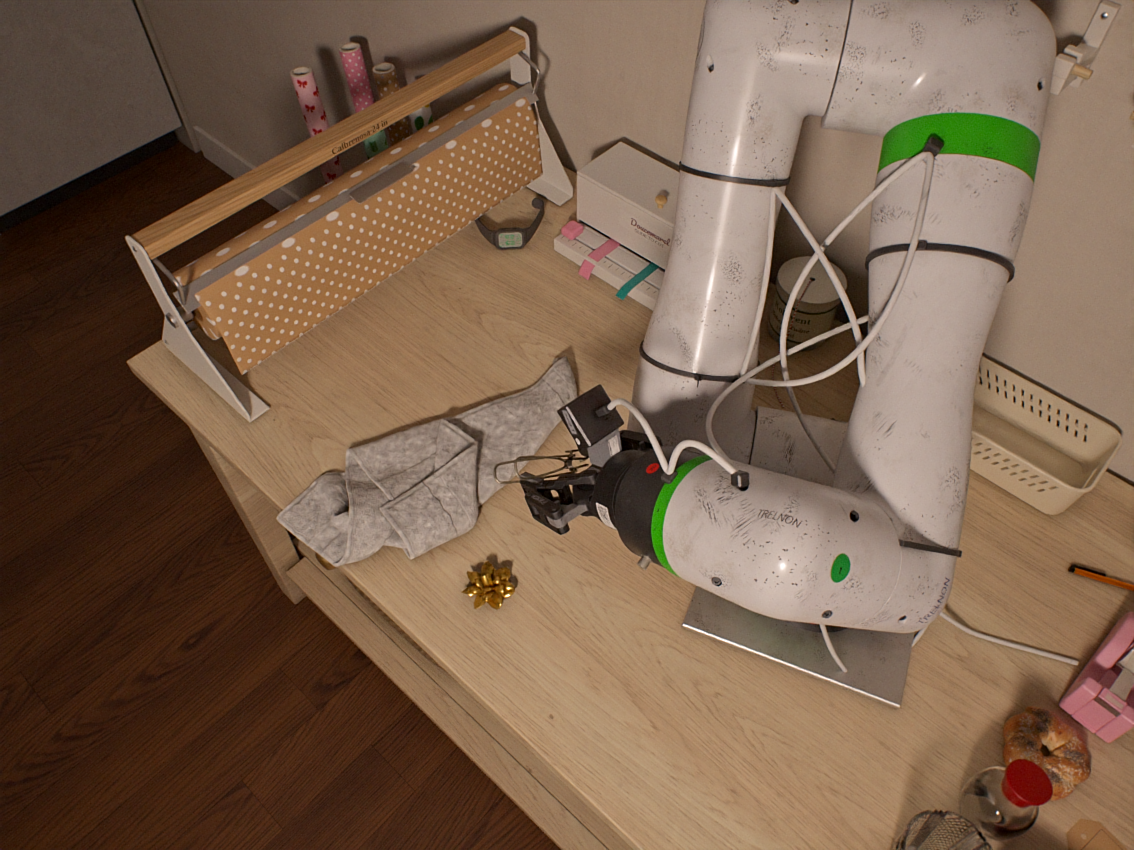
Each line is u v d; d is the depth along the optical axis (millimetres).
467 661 1008
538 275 1398
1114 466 1179
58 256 2516
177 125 2709
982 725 964
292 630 1821
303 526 1112
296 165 1153
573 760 940
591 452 783
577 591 1061
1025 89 689
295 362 1285
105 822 1594
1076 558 1090
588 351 1299
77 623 1830
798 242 1325
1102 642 1017
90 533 1961
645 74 1334
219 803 1614
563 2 1361
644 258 1414
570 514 790
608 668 1003
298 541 1778
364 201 1224
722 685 991
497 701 979
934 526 672
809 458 864
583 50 1393
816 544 587
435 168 1304
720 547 625
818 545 588
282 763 1658
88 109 2480
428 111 1636
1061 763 912
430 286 1383
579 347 1304
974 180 681
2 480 2047
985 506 1136
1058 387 1165
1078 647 1019
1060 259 1057
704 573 648
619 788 923
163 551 1933
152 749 1673
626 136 1443
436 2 1571
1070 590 1063
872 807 912
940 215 686
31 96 2350
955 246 681
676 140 1372
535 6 1408
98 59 2427
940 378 687
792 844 890
